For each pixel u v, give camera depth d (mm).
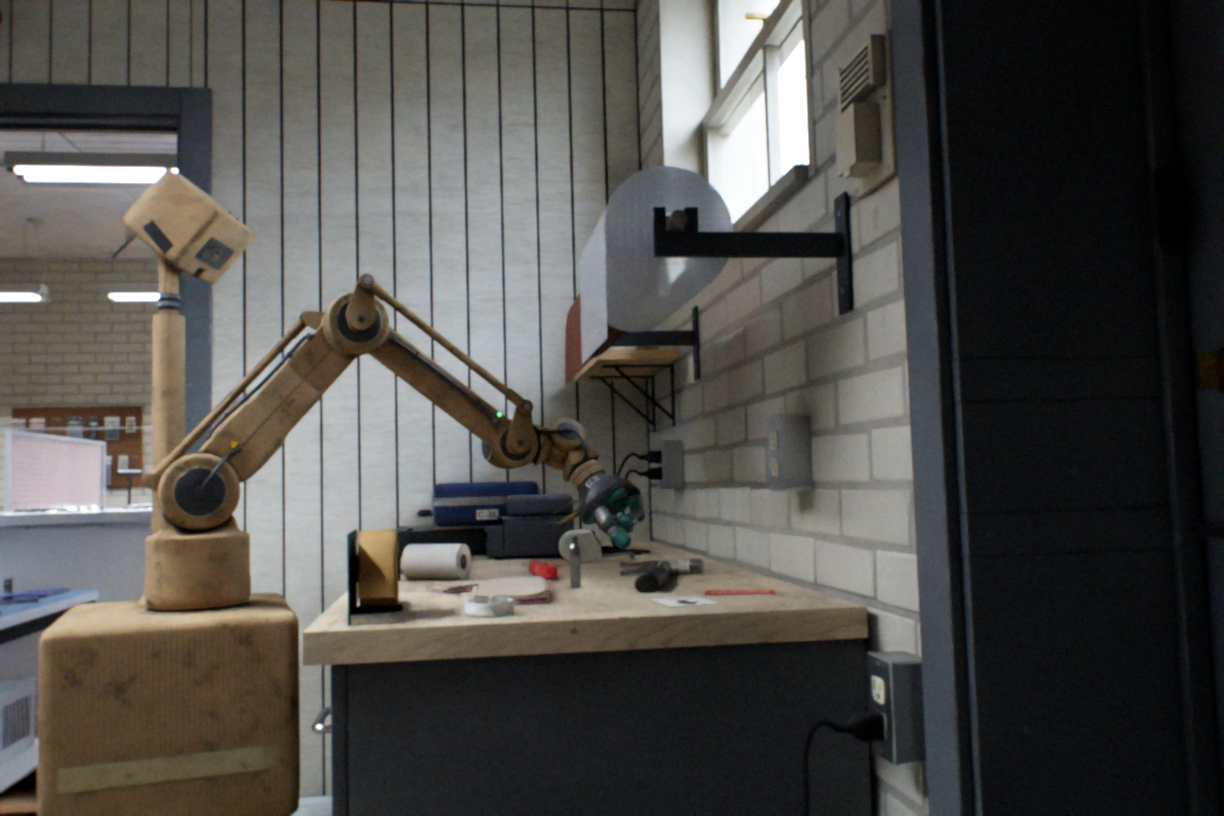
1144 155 1111
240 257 2729
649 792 1251
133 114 2709
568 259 2850
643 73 2834
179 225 1702
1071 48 1108
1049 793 1043
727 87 2335
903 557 1207
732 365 1967
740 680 1277
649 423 2833
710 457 2140
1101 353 1087
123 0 2736
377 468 2737
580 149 2877
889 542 1250
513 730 1234
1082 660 1059
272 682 1449
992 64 1094
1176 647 1074
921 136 1104
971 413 1062
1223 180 1040
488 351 2800
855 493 1355
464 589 1581
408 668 1223
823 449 1472
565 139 2874
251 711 1437
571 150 2874
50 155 3925
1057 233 1090
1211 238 1058
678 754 1259
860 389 1334
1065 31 1109
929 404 1096
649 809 1250
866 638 1328
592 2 2912
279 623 1460
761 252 1351
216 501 1554
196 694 1413
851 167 1235
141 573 3868
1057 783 1045
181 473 1539
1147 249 1103
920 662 1146
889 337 1241
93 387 7492
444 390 1734
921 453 1117
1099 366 1086
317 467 2716
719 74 2562
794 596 1411
